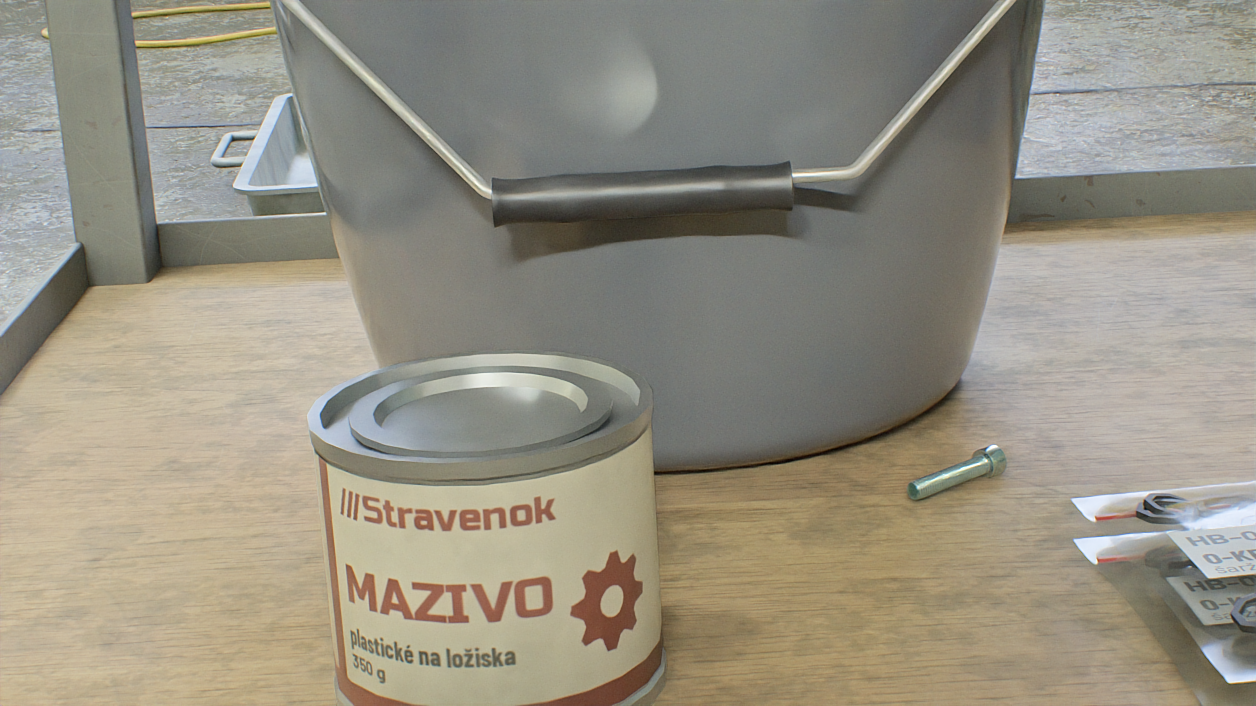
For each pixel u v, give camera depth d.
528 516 0.525
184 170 1.953
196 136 2.090
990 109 0.699
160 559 0.671
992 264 0.749
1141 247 0.940
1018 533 0.655
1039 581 0.622
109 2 0.933
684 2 0.632
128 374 0.848
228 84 2.336
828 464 0.717
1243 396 0.757
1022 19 0.702
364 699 0.553
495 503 0.522
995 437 0.732
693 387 0.689
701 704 0.561
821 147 0.660
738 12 0.635
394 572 0.533
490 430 0.550
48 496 0.727
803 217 0.668
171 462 0.752
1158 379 0.779
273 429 0.778
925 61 0.666
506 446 0.530
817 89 0.651
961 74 0.679
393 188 0.692
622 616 0.547
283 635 0.614
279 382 0.828
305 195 1.655
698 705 0.561
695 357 0.684
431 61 0.659
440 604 0.531
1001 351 0.817
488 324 0.695
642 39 0.636
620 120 0.648
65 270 0.932
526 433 0.547
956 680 0.566
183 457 0.756
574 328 0.683
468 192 0.674
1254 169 0.982
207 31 2.676
